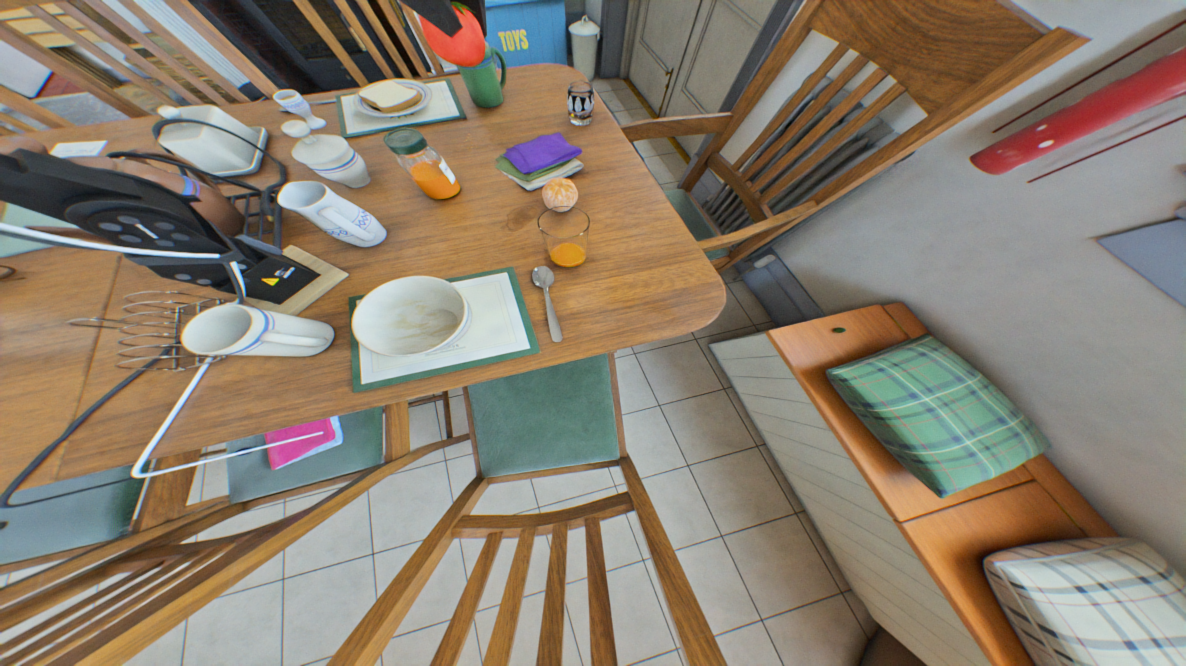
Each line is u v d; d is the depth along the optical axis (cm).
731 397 104.5
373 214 44.4
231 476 55.1
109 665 22.2
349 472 56.4
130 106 62.6
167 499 58.1
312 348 33.8
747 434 99.5
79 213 21.1
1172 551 47.9
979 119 50.1
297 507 91.0
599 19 160.4
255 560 32.5
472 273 40.2
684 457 96.8
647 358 110.2
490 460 55.9
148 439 31.7
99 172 22.2
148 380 34.3
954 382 52.8
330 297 38.7
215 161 45.2
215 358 35.3
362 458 56.2
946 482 49.1
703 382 106.6
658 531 35.0
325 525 89.2
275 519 89.8
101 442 31.6
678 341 112.9
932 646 59.9
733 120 63.1
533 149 47.8
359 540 87.7
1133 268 41.4
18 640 29.2
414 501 91.7
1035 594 43.3
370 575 84.3
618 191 46.3
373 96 51.2
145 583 34.9
